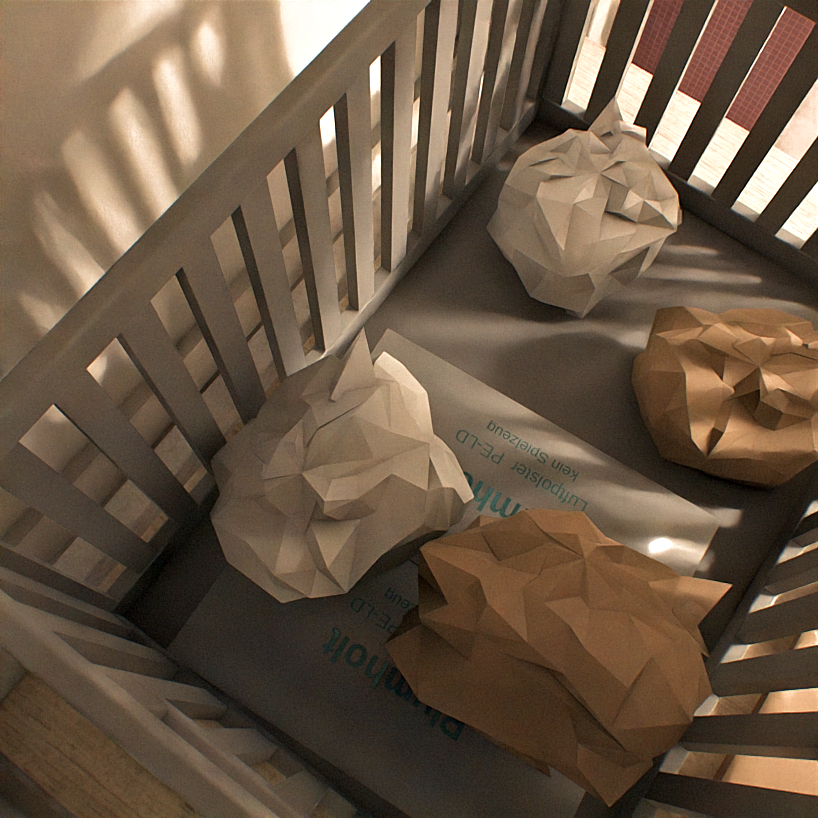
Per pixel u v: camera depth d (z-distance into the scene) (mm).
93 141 429
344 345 482
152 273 268
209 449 401
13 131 382
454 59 733
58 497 303
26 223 423
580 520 381
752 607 426
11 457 263
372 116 690
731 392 415
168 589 439
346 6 558
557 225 437
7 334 460
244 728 369
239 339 357
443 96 392
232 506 372
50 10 360
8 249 423
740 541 459
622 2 436
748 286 510
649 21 723
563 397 482
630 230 446
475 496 418
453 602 338
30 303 462
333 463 357
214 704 371
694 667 339
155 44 426
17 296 449
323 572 361
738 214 503
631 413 481
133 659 334
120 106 431
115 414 303
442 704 337
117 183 465
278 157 293
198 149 511
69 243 460
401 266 486
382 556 371
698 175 545
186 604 437
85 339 258
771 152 553
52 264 458
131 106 438
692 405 411
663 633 331
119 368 582
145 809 412
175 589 439
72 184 435
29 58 366
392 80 339
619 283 486
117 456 324
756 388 410
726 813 303
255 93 527
